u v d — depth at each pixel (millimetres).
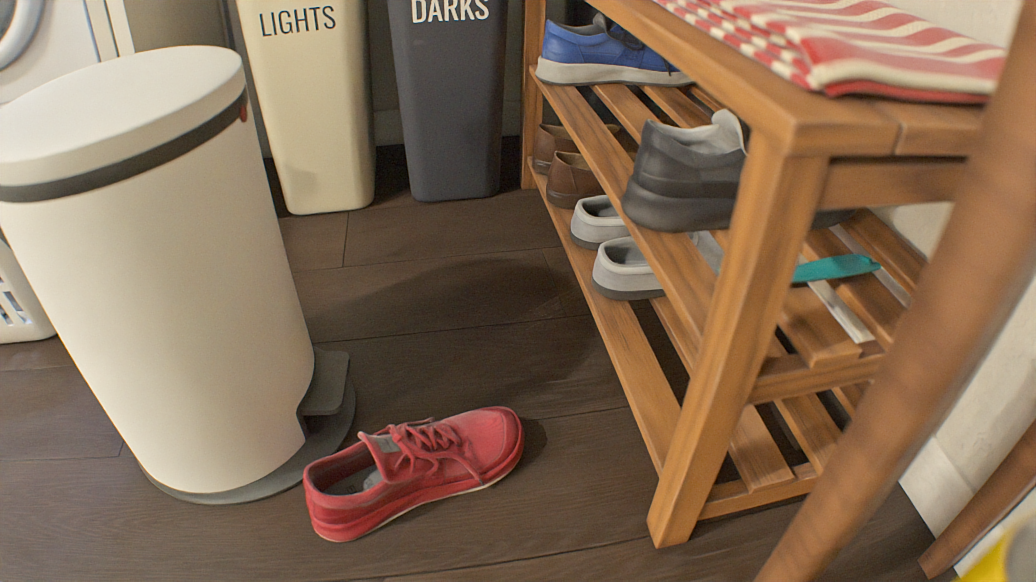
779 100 313
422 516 605
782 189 325
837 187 341
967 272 223
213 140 434
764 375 445
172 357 479
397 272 950
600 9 572
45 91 436
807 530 363
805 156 314
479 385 760
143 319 446
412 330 841
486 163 1091
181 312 463
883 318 478
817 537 351
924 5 523
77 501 578
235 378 534
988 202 207
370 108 1119
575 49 894
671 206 565
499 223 1071
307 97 943
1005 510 443
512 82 1318
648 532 592
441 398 741
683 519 545
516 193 1160
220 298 488
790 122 293
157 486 605
